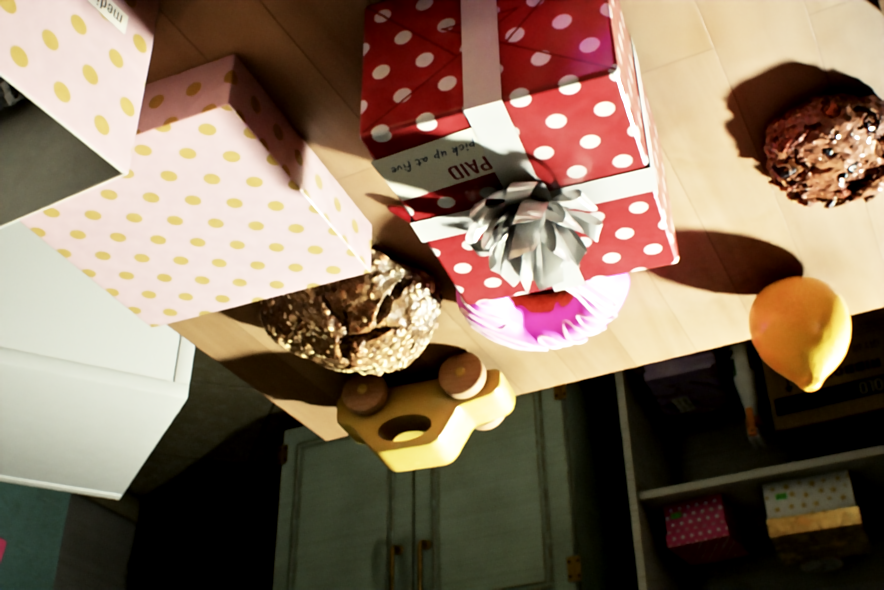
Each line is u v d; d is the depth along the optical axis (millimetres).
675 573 2320
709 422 2602
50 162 470
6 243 1053
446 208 491
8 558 1982
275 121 544
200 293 634
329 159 586
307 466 2582
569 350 756
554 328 671
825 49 518
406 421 767
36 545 2049
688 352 758
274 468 3093
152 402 1070
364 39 483
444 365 754
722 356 2373
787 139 544
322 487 2530
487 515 2285
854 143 538
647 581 2111
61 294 1054
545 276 483
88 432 1147
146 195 558
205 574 3469
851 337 2199
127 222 577
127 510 3209
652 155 488
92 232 585
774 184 582
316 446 2599
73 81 424
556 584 2139
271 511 3359
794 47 517
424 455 753
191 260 606
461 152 459
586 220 489
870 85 538
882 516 2285
